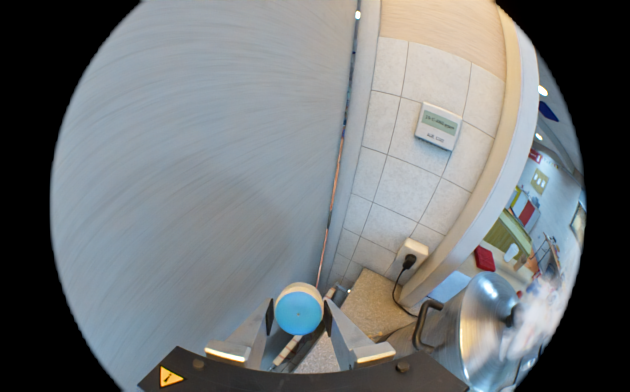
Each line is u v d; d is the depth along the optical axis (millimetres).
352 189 503
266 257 282
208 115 104
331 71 251
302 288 149
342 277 768
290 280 457
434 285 381
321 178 408
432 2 95
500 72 110
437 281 369
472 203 277
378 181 442
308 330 109
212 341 54
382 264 582
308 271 632
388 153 388
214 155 127
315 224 495
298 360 902
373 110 353
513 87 89
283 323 110
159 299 93
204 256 148
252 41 97
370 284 572
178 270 117
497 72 117
